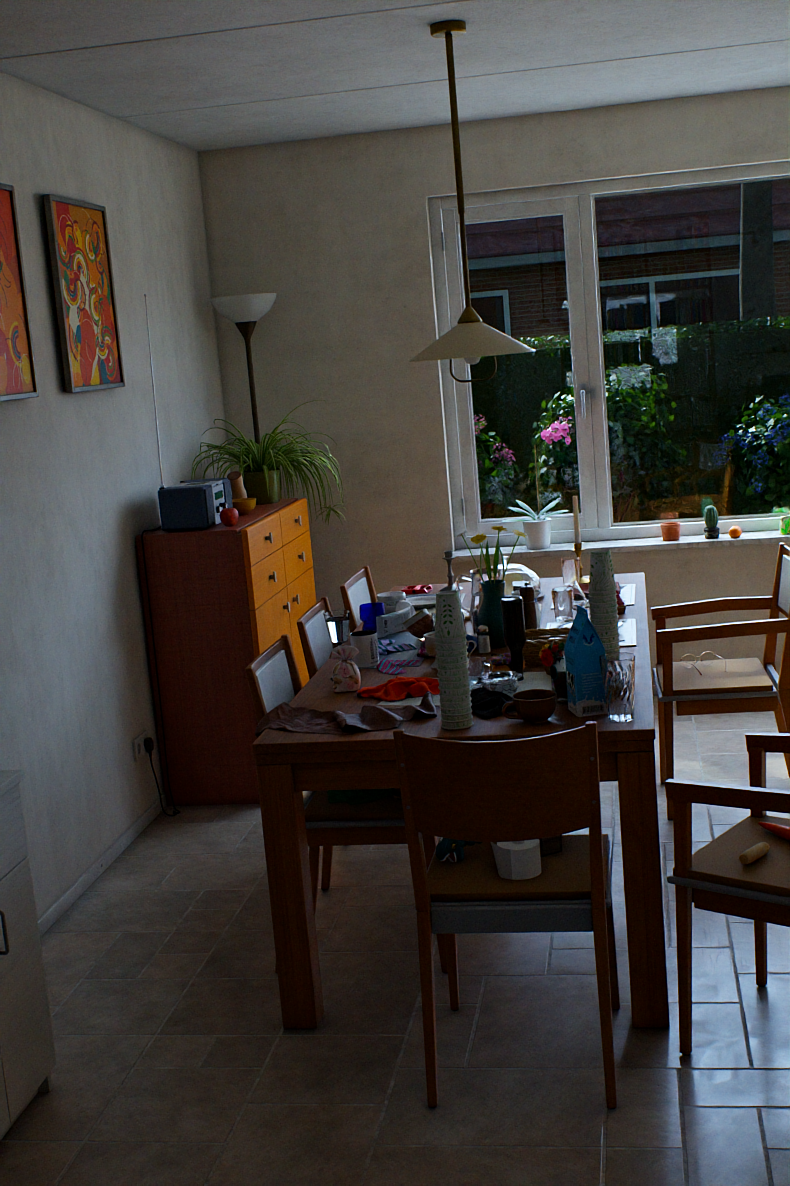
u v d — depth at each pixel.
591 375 6.493
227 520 5.430
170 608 5.437
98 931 4.400
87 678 4.901
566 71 5.299
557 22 4.448
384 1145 3.088
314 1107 3.266
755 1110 3.099
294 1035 3.622
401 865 4.741
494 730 3.457
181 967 4.086
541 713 3.465
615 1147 3.006
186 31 4.146
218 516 5.525
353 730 3.557
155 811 5.462
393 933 4.197
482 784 3.046
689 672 5.097
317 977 3.667
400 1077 3.367
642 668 3.954
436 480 6.622
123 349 5.426
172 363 5.999
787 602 5.040
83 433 4.986
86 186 5.141
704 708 4.873
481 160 6.331
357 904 4.439
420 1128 3.141
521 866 3.283
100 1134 3.229
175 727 5.522
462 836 3.098
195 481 5.639
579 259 6.409
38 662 4.513
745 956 3.850
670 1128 3.059
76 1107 3.356
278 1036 3.624
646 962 3.464
